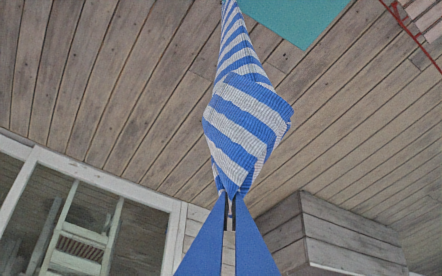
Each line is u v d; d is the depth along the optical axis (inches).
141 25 52.67
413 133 66.86
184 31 53.18
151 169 82.66
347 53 53.74
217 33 53.09
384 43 51.35
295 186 84.38
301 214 77.70
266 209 93.95
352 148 71.96
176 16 51.16
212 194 89.45
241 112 8.07
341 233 80.99
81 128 72.81
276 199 89.59
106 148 77.61
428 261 126.25
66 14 51.30
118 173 85.16
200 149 75.50
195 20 51.54
